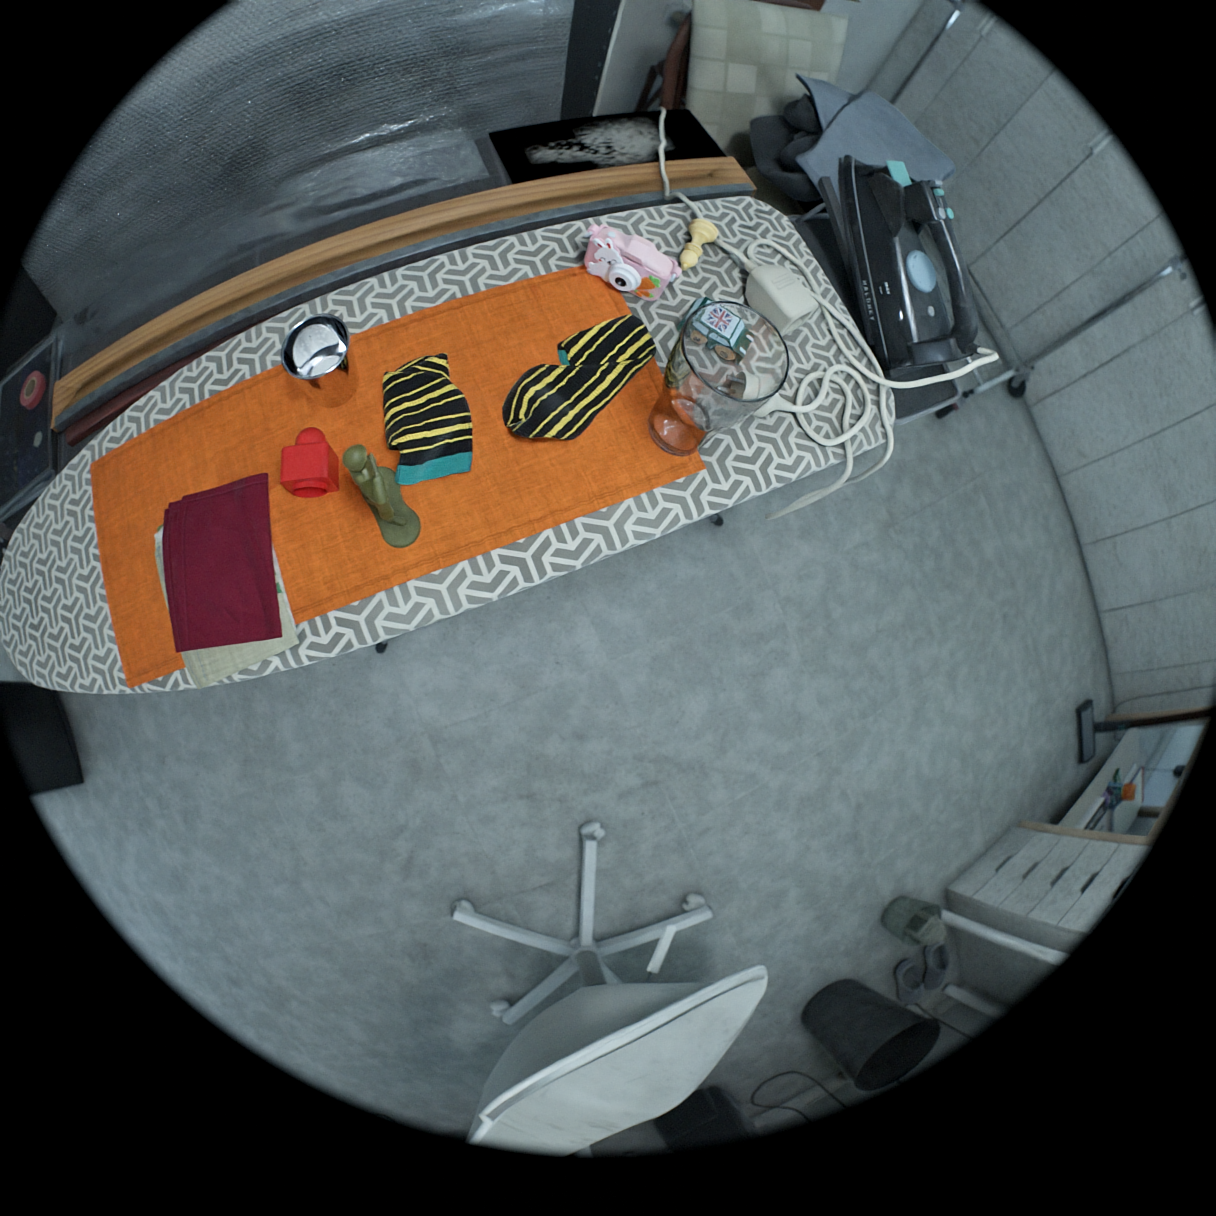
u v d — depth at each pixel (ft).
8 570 1.301
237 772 3.694
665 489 1.828
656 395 1.894
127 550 1.464
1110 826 4.231
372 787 3.905
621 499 1.794
